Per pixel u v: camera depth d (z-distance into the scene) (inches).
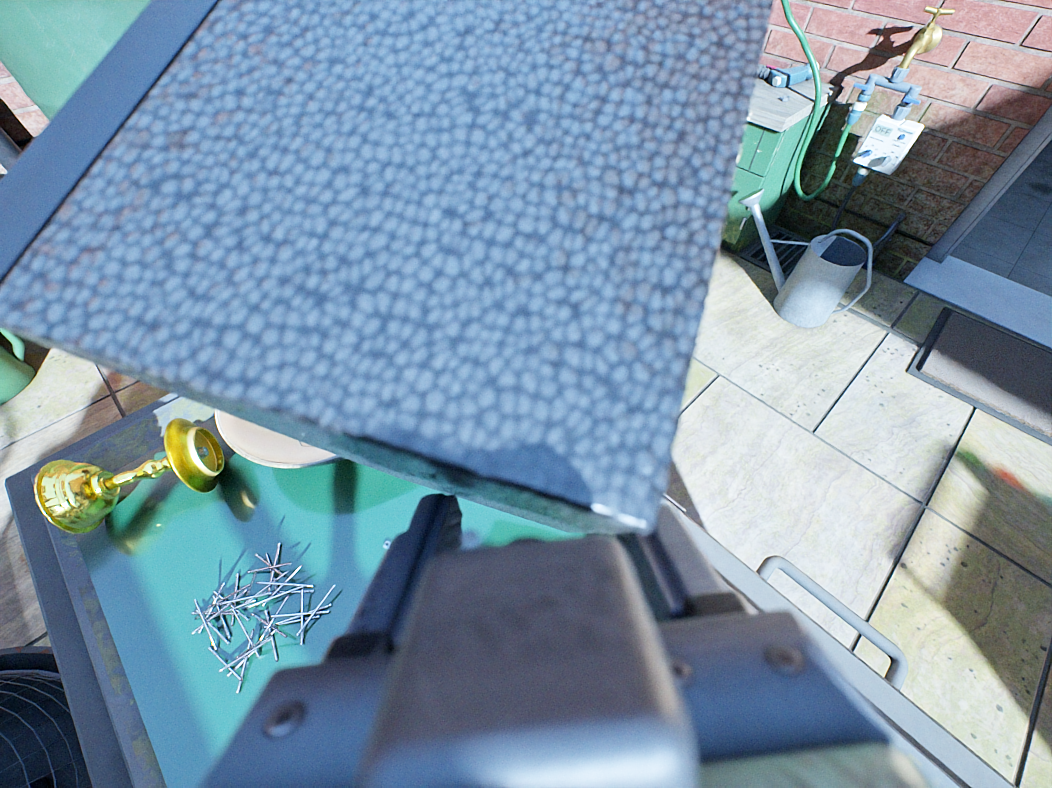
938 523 42.50
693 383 52.33
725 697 2.06
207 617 16.25
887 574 39.73
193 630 16.32
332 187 3.44
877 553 40.68
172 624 16.43
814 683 2.09
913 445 47.71
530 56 3.85
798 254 68.48
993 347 55.81
